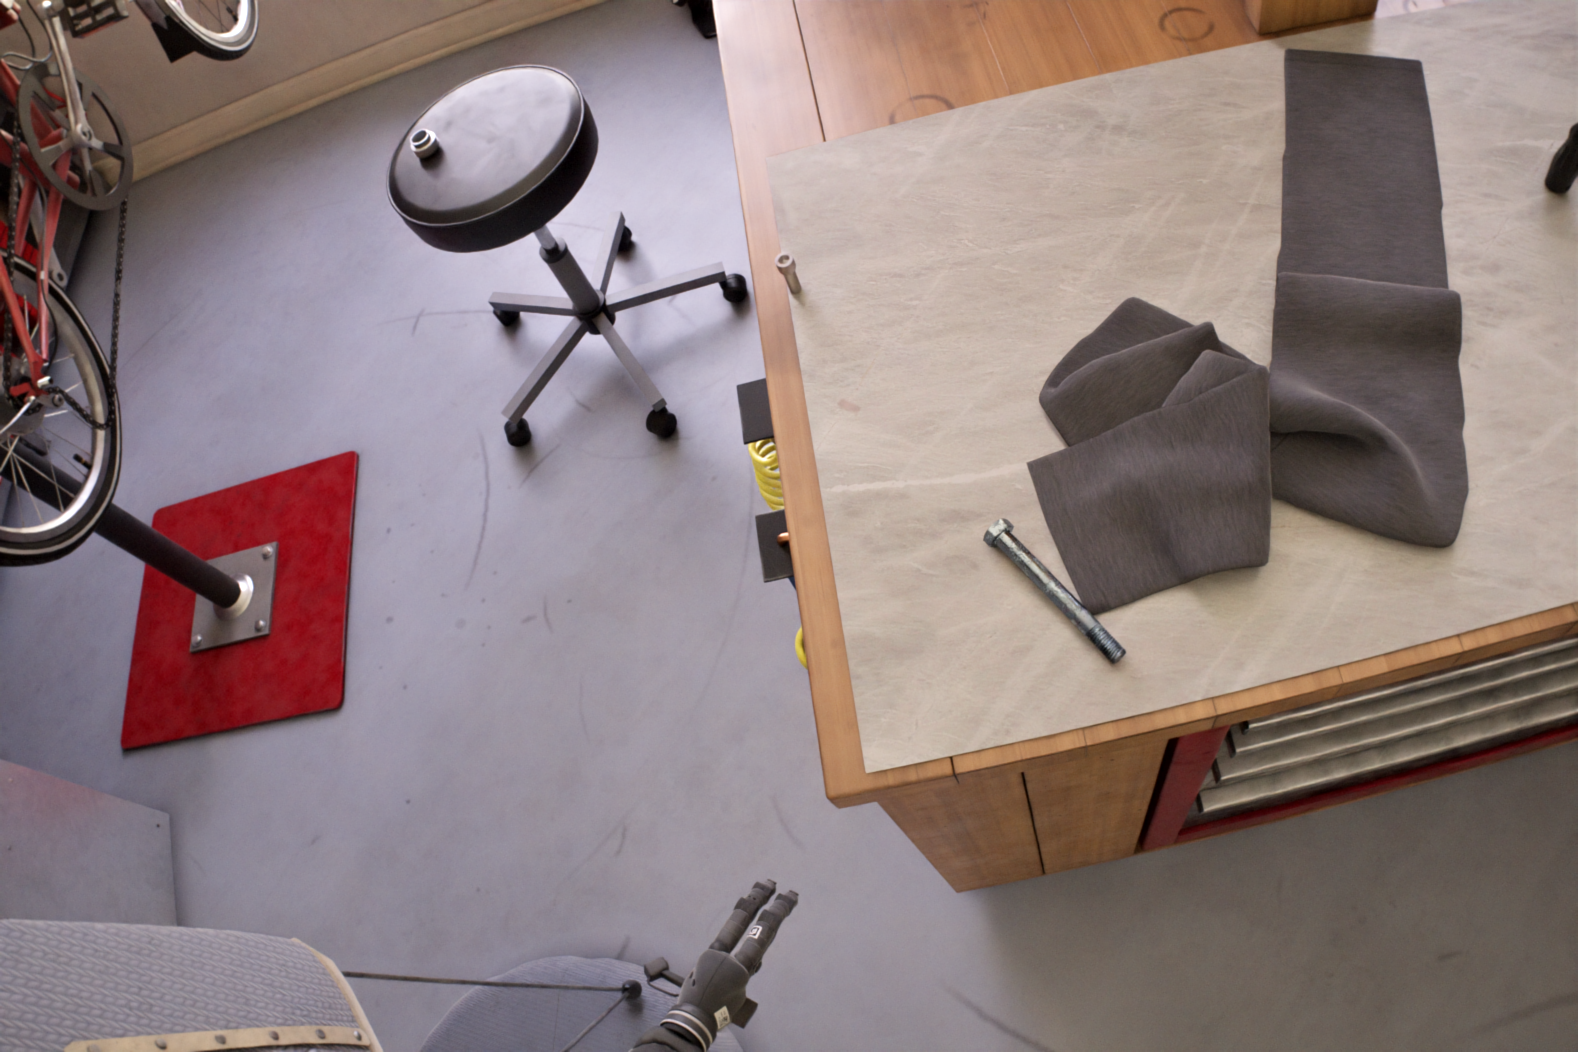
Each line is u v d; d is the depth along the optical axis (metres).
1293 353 0.877
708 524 1.967
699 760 1.772
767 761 1.744
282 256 2.627
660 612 1.911
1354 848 1.464
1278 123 0.996
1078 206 1.005
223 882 1.872
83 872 1.684
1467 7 1.011
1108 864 1.546
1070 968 1.493
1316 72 1.009
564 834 1.767
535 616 1.967
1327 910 1.436
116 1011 0.698
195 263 2.721
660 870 1.703
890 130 1.105
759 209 1.099
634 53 2.635
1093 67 1.085
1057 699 0.805
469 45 2.827
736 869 1.676
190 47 1.644
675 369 2.142
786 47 1.207
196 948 0.830
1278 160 0.977
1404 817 1.463
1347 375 0.858
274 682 2.029
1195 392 0.849
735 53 1.223
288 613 2.095
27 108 1.231
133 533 1.846
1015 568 0.860
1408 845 1.444
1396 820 1.464
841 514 0.919
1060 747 0.791
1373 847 1.457
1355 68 1.001
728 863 1.683
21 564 1.153
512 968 1.682
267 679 2.036
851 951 1.578
